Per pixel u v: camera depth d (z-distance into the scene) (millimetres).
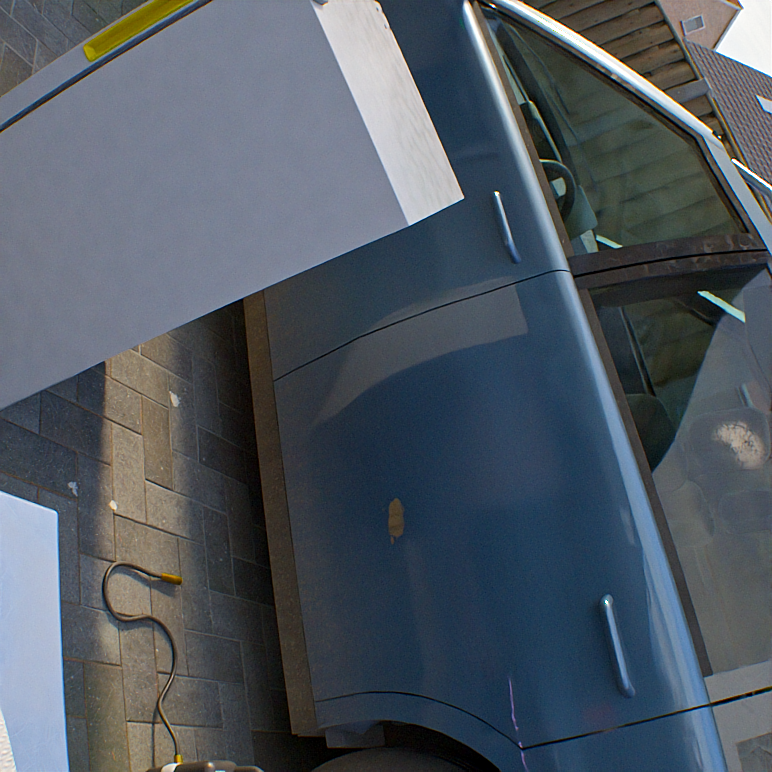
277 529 1910
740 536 4071
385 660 1643
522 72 2876
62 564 1537
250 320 2168
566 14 5505
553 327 1758
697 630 1486
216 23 1138
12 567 517
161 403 2019
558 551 1582
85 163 1244
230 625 1964
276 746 1949
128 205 1246
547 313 1775
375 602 1697
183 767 1475
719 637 2902
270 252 1214
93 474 1708
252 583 2112
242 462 2270
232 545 2091
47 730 492
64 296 1316
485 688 1532
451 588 1629
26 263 1317
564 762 1430
